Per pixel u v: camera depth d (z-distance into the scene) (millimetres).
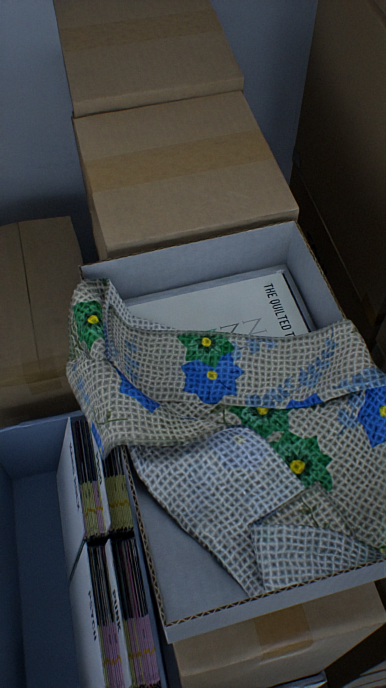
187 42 777
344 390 540
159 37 782
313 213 1033
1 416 1068
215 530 521
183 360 599
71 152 1212
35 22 997
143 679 803
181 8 819
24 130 1150
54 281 1090
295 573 494
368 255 856
